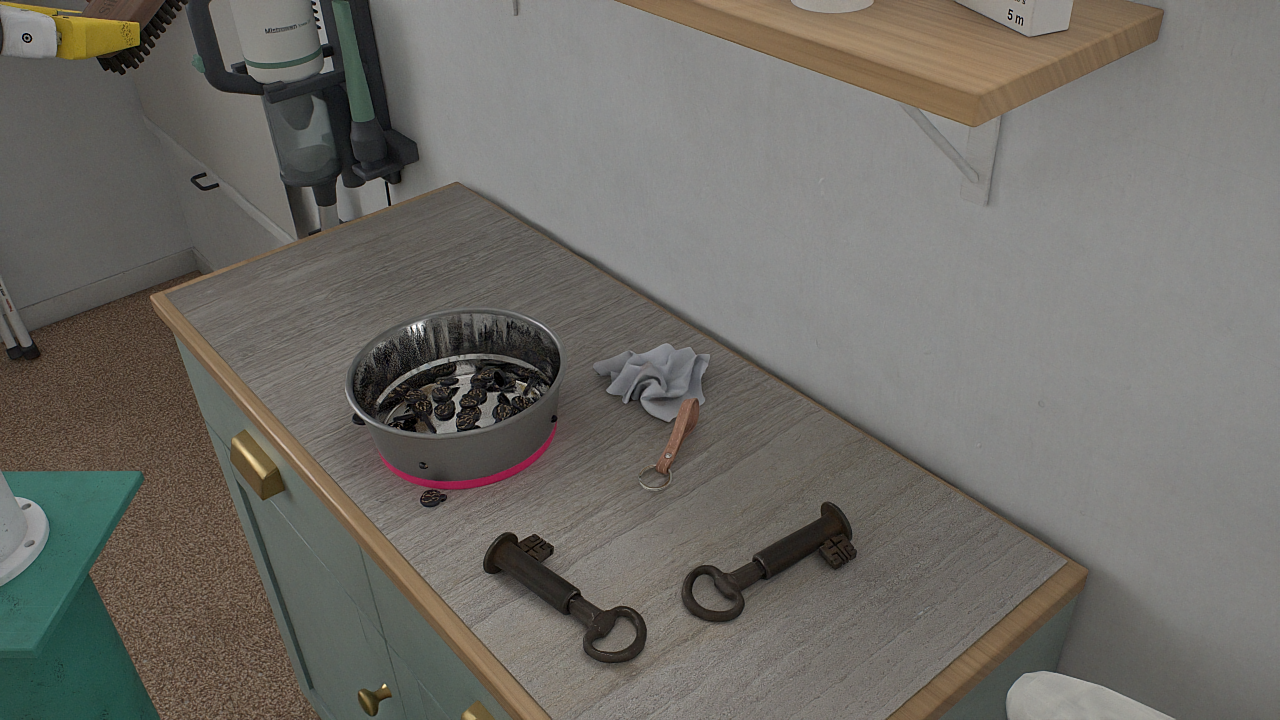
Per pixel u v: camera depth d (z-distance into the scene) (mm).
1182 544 799
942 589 846
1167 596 829
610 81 1121
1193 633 824
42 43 838
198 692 1798
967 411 915
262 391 1089
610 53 1101
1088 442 829
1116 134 708
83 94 2557
